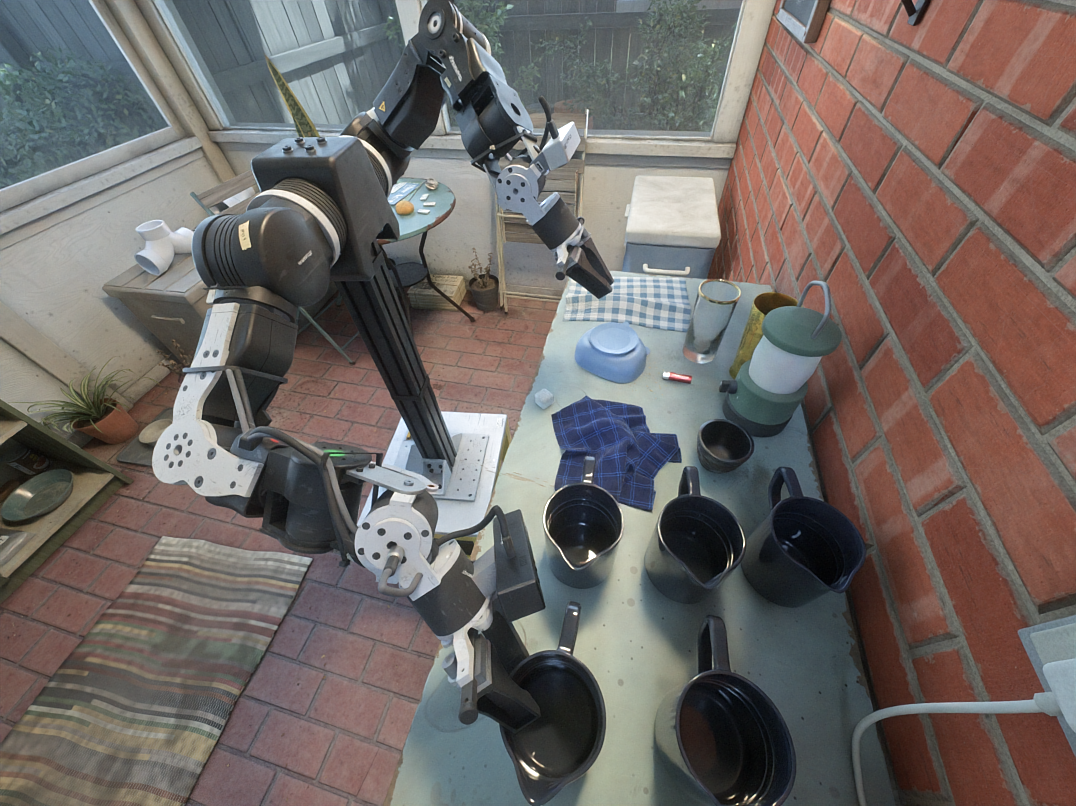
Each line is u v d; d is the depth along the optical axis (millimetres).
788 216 876
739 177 1428
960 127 414
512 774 386
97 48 2553
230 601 1311
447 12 497
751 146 1316
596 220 1939
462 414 1187
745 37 1352
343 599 1303
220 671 1180
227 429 384
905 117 511
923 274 440
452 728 411
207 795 1010
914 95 499
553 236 550
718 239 1262
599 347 709
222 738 1084
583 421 653
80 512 1515
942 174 435
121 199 1786
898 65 544
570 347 788
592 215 1926
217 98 1984
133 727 1104
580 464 610
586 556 513
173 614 1293
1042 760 260
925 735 348
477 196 1994
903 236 484
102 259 1753
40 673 1207
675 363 745
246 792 1010
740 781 370
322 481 310
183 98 1938
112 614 1297
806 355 497
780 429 614
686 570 401
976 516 333
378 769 1027
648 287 896
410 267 1903
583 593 490
